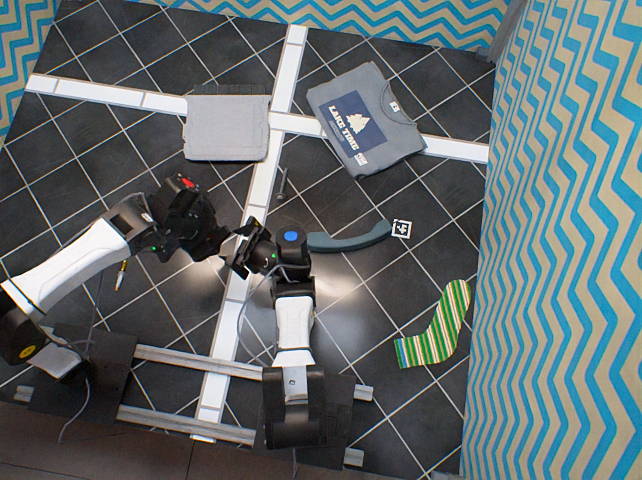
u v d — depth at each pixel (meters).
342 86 1.414
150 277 1.285
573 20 0.915
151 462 1.976
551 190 0.884
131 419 1.156
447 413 1.188
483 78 1.458
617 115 0.691
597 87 0.768
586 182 0.751
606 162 0.699
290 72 1.464
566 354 0.722
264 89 1.426
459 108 1.429
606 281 0.646
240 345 1.235
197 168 1.374
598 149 0.730
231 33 1.504
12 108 1.409
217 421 1.183
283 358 0.795
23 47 1.412
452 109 1.428
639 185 0.607
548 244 0.856
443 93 1.443
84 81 1.455
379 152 1.356
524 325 0.903
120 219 0.876
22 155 1.386
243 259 1.015
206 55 1.481
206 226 1.026
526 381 0.851
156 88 1.448
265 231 1.093
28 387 1.178
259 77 1.459
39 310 0.794
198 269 1.291
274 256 1.018
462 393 1.201
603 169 0.705
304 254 0.977
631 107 0.656
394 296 1.270
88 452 1.987
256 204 1.343
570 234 0.776
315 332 1.244
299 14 1.467
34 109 1.428
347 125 1.386
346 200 1.347
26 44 1.421
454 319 1.251
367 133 1.378
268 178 1.365
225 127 1.366
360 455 1.133
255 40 1.496
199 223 1.021
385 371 1.216
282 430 0.762
